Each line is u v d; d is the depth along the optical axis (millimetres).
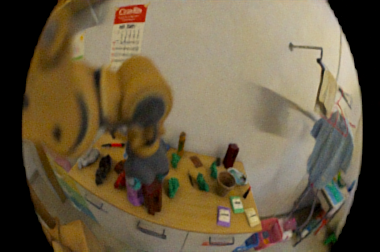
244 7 510
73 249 172
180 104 788
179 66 693
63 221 621
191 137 878
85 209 757
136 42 633
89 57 656
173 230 507
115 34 602
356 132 641
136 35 614
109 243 781
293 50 559
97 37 597
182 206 548
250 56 632
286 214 1341
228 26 575
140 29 599
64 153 59
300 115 737
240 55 638
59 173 594
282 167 953
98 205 530
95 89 88
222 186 573
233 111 781
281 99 712
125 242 797
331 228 754
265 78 673
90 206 580
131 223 540
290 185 1063
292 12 442
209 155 930
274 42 568
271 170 970
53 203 664
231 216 536
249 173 988
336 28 308
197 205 568
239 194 659
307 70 588
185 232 506
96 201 512
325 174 500
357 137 607
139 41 631
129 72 118
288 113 745
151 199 413
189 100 774
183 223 477
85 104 79
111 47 638
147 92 116
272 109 749
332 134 480
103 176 512
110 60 676
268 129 811
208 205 577
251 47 609
